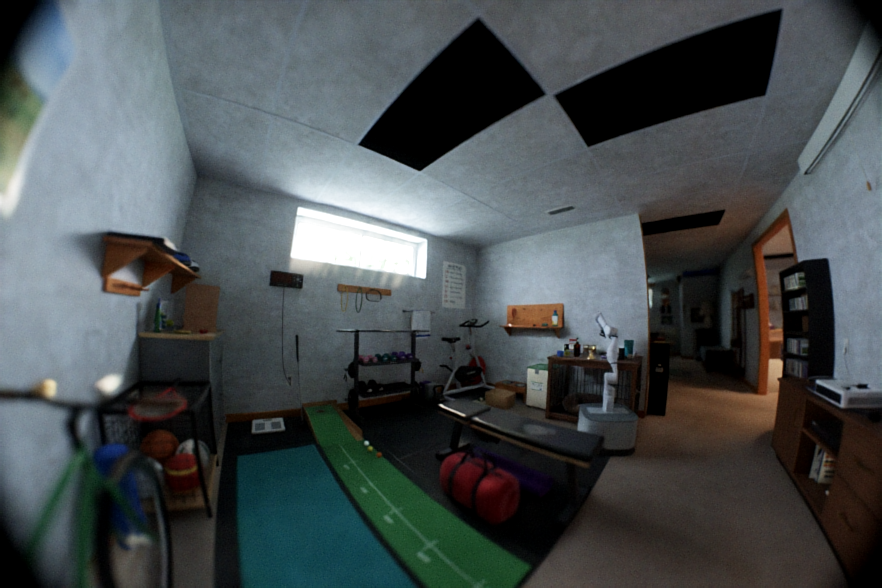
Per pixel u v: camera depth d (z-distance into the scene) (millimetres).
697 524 709
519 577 682
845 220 575
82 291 464
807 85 425
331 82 1041
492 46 866
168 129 897
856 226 491
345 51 868
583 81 983
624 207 2309
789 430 777
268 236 2156
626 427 1550
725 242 2745
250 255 2035
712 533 620
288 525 855
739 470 951
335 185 2167
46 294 288
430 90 1151
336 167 1873
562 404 2709
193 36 564
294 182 2041
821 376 749
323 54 864
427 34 816
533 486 1231
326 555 738
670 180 1670
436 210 2780
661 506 920
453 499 1231
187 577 409
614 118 1188
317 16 670
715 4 389
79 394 415
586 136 1399
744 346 2673
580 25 693
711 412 1928
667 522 796
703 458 1221
